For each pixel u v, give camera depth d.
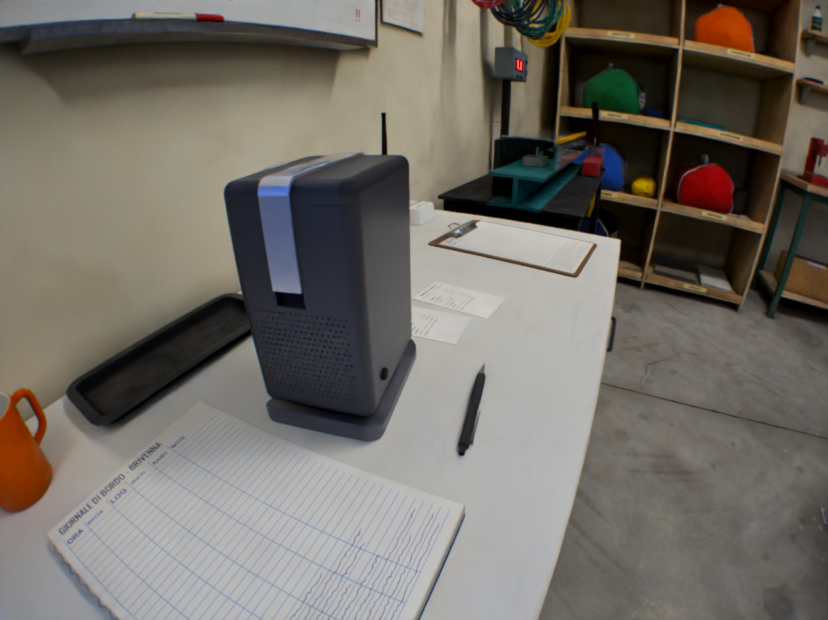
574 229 1.095
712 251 2.644
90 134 0.362
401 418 0.399
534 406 0.415
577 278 0.706
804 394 1.484
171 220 0.508
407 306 0.437
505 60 1.335
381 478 0.315
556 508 0.304
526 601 0.236
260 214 0.280
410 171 1.100
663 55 2.006
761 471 1.144
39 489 0.262
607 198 2.303
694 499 1.089
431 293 0.643
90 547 0.224
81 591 0.202
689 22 2.006
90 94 0.344
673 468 1.211
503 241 0.860
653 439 1.338
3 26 0.212
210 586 0.220
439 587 0.247
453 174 1.370
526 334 0.540
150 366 0.455
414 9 0.882
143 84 0.403
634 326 2.051
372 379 0.345
